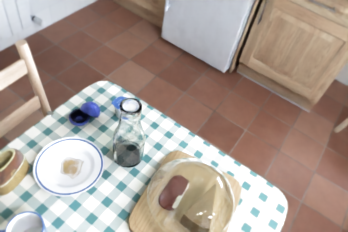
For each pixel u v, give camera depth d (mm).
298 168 1975
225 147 1986
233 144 2011
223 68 2335
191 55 2493
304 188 1890
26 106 1124
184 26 2304
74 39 2391
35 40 2316
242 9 1958
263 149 2024
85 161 936
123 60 2333
